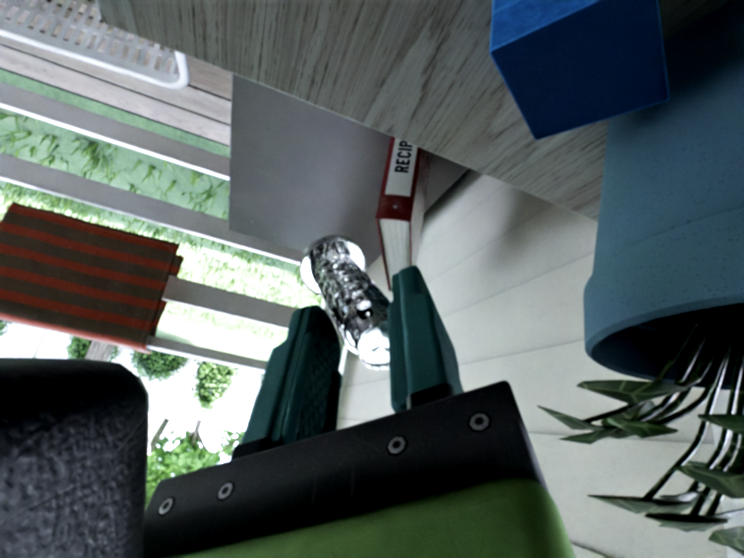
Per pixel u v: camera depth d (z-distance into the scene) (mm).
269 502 82
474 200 893
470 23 204
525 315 614
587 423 195
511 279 678
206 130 1638
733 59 158
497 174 315
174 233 2683
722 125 149
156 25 232
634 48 145
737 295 121
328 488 79
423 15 204
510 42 152
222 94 1433
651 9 131
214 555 77
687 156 155
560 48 150
